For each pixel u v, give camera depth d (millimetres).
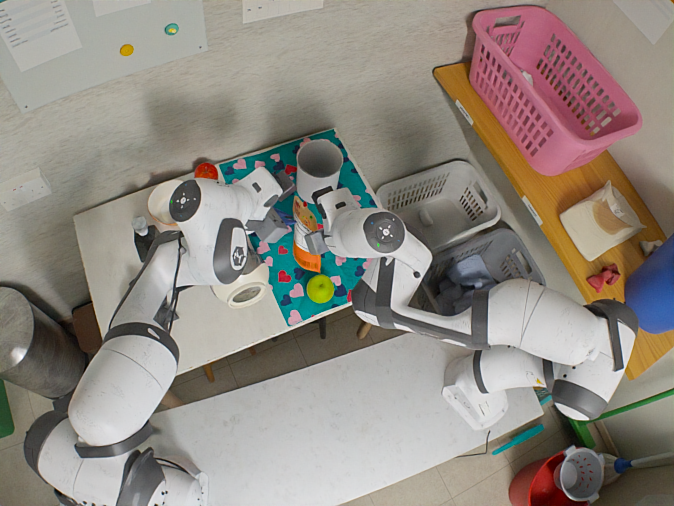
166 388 627
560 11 1444
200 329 1258
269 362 1984
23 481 1613
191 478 872
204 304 1289
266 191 853
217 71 1176
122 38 936
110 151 1235
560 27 1412
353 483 1223
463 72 1559
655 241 1314
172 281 810
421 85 1633
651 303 1135
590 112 1430
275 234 923
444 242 2038
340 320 2100
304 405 1300
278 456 1232
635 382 1713
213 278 771
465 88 1525
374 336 2087
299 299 1327
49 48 852
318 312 1318
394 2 1221
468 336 754
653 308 1134
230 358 1970
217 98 1263
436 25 1377
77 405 533
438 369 1388
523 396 1379
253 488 1187
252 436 1246
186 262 774
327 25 1201
